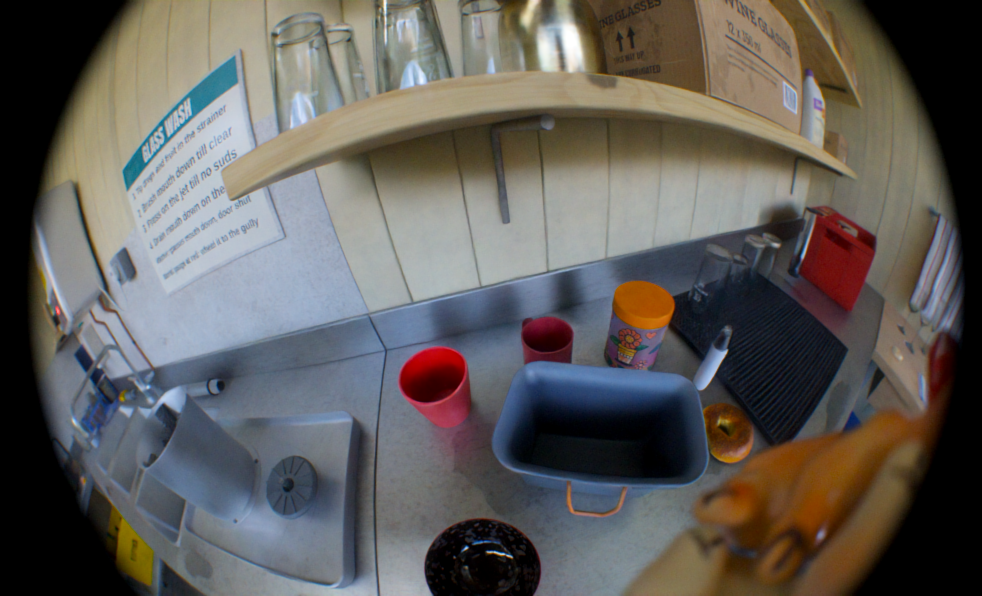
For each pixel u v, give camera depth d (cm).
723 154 46.9
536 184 44.7
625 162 45.1
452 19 26.7
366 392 46.0
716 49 12.5
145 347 35.8
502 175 41.2
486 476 31.4
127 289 25.7
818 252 41.7
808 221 41.4
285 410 42.1
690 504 21.4
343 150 15.3
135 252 24.0
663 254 57.4
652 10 14.7
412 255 47.0
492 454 34.2
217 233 32.7
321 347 51.2
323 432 37.6
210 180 27.4
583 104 15.0
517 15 14.1
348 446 33.0
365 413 41.9
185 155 22.3
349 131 13.2
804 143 18.8
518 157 41.6
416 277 49.5
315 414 38.2
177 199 25.4
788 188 57.8
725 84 14.7
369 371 50.5
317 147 13.1
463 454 34.6
